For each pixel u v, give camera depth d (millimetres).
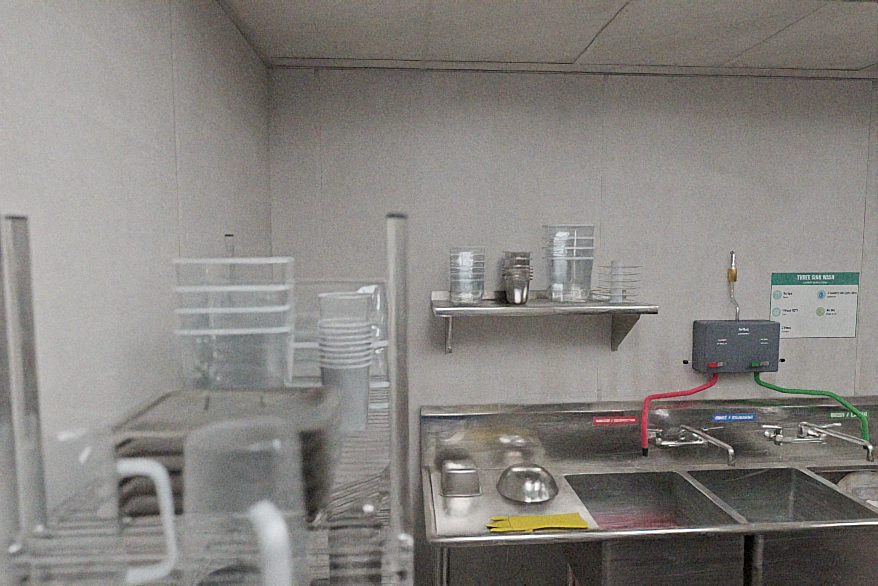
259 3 1676
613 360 2458
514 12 1743
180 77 1377
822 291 2498
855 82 2431
